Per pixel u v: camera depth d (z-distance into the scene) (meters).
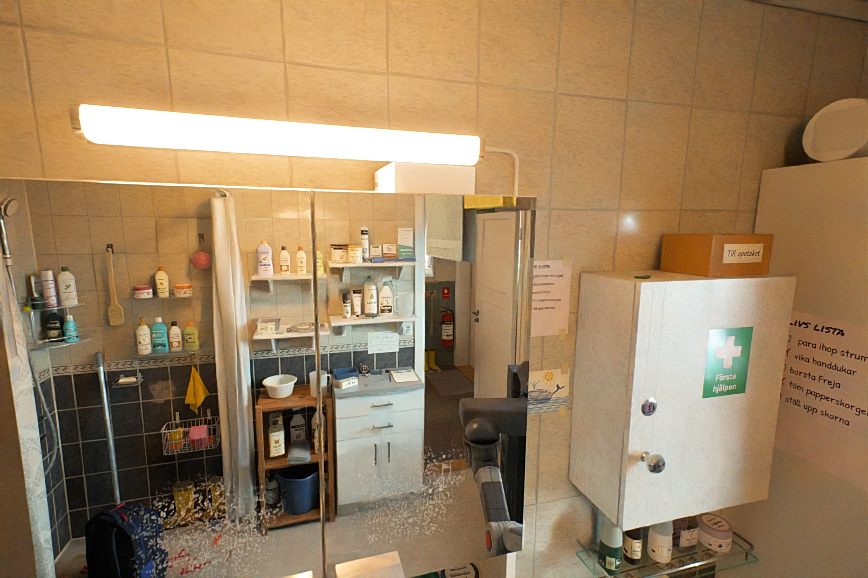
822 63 0.924
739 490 0.813
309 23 0.624
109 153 0.578
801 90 0.918
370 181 0.683
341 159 0.648
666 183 0.854
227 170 0.621
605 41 0.768
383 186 0.603
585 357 0.816
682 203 0.873
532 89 0.741
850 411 0.789
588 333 0.805
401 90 0.676
